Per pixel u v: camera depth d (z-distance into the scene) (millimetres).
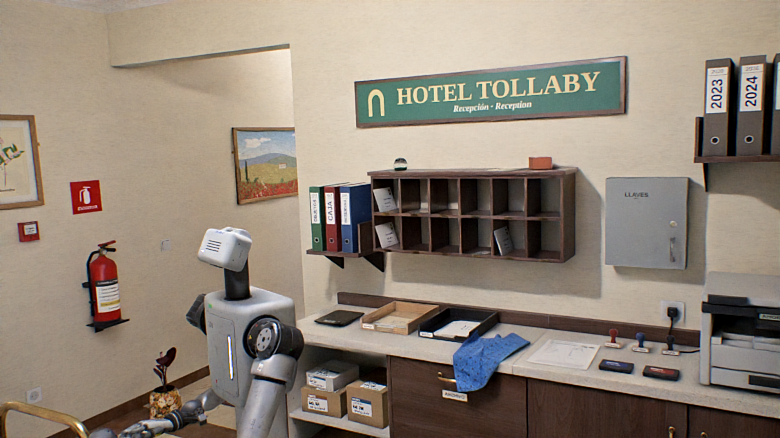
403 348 2665
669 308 2594
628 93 2596
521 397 2444
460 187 2792
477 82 2883
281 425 1912
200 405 2055
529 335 2771
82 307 3997
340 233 3082
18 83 3619
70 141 3894
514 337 2710
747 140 2175
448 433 2626
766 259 2434
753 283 2240
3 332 3591
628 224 2577
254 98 5291
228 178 5057
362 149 3261
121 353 4254
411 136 3111
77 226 3950
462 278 3074
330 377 2988
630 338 2686
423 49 3020
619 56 2574
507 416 2483
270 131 5465
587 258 2764
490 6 2832
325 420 2968
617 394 2261
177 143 4602
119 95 4178
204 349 4895
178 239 4637
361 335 2856
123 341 4264
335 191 3033
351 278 3401
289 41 3400
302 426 3162
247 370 1758
